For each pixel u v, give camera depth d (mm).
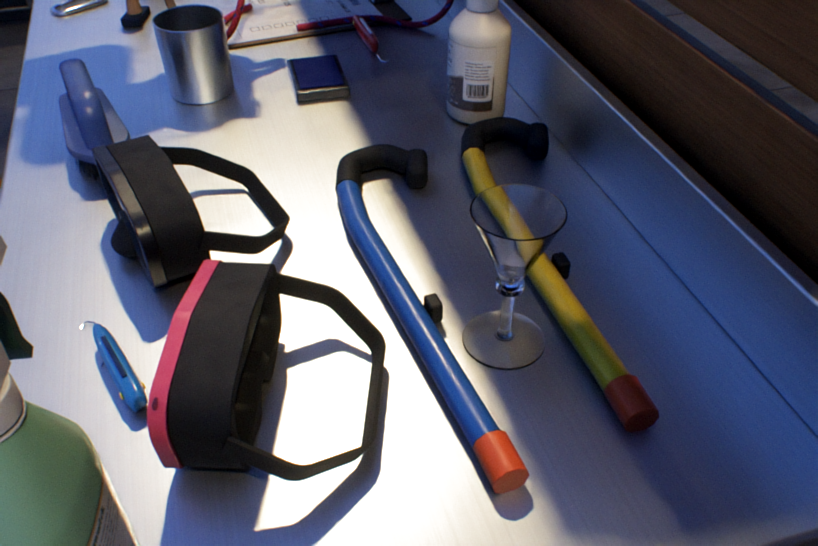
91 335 619
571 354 602
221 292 534
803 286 527
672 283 665
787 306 542
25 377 586
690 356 600
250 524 490
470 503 501
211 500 504
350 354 603
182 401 472
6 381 317
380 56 1008
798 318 534
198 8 907
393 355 602
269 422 552
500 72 833
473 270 679
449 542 480
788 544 481
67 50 1026
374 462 526
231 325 504
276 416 556
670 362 595
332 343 612
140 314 638
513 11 894
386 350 606
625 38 738
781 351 558
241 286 540
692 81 652
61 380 583
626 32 735
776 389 574
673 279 669
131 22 1078
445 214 743
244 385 533
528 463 525
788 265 544
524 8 943
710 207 605
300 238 715
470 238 714
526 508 498
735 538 482
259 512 497
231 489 510
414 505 500
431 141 845
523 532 485
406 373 587
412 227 727
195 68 877
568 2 833
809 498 503
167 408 473
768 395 570
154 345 611
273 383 580
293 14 1103
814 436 541
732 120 612
